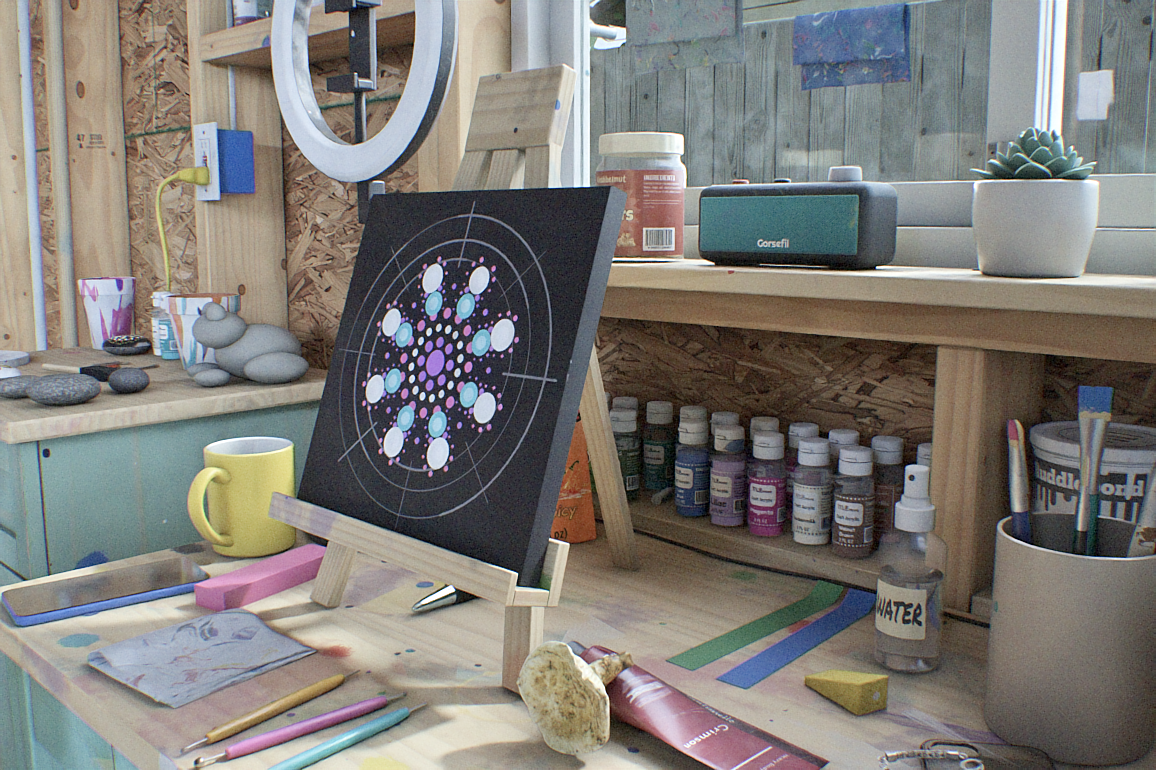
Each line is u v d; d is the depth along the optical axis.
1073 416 0.878
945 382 0.809
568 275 0.658
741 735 0.583
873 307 0.845
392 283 0.779
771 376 1.086
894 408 0.993
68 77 2.001
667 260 1.003
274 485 0.924
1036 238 0.689
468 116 1.181
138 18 2.003
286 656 0.705
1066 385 0.879
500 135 0.755
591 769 0.567
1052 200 0.681
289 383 1.284
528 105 0.741
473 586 0.630
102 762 0.720
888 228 0.805
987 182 0.707
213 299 1.367
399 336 0.760
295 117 0.991
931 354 0.961
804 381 1.059
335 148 0.954
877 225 0.791
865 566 0.888
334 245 1.615
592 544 0.968
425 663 0.706
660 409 1.127
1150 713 0.569
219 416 1.211
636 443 1.162
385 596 0.833
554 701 0.592
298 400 1.270
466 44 1.168
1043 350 0.754
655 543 0.971
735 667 0.697
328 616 0.790
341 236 1.599
